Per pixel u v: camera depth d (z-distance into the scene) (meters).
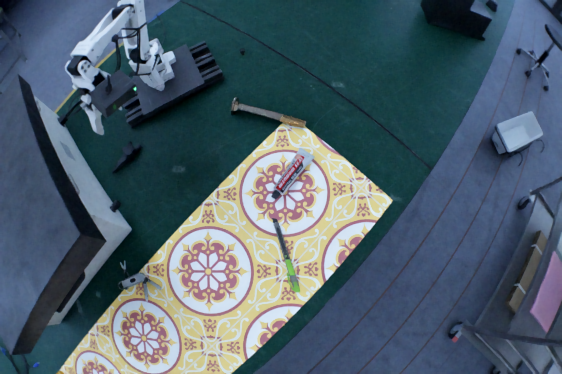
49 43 1.981
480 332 0.886
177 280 0.541
